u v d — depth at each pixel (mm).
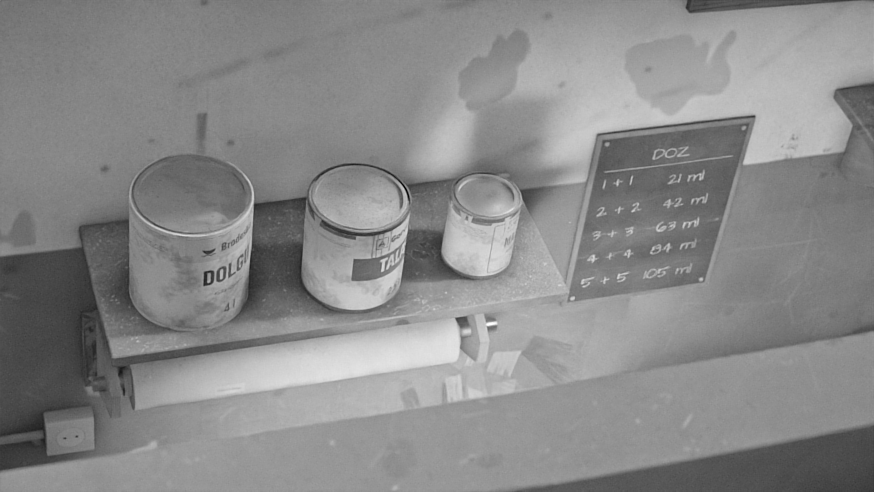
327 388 3281
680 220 3243
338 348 3022
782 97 3118
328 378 3040
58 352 3022
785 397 1131
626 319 3397
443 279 2835
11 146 2704
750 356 1156
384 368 3062
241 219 2608
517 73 2902
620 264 3275
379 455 1066
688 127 3089
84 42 2616
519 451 1078
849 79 3137
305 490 1041
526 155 3032
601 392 1120
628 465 1078
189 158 2695
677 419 1109
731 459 1100
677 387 1129
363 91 2834
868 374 1153
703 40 2972
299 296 2776
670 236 3264
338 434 1074
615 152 3078
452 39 2816
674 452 1089
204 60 2703
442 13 2775
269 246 2852
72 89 2666
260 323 2726
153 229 2582
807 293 3508
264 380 2995
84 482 1029
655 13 2901
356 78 2812
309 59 2760
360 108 2856
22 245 2840
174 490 1031
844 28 3048
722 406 1121
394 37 2779
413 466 1062
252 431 3301
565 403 1110
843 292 3541
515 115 2963
